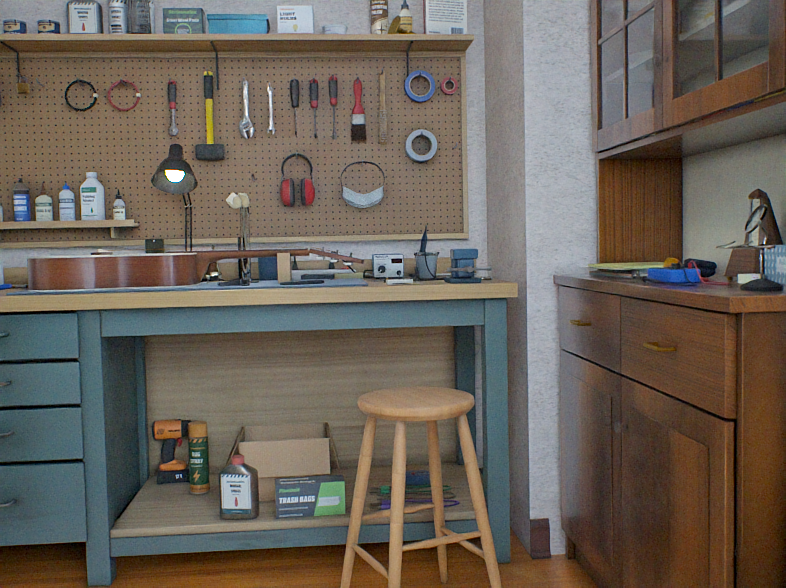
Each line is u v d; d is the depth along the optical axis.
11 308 2.324
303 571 2.499
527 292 2.537
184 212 2.975
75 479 2.386
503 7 2.750
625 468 1.977
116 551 2.426
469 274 2.463
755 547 1.471
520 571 2.463
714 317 1.508
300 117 2.994
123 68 2.929
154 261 2.445
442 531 2.341
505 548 2.526
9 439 2.364
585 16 2.507
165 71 2.943
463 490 2.741
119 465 2.662
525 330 2.569
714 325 1.509
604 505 2.126
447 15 2.912
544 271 2.538
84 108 2.884
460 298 2.437
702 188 2.383
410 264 3.063
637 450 1.890
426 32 2.891
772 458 1.465
